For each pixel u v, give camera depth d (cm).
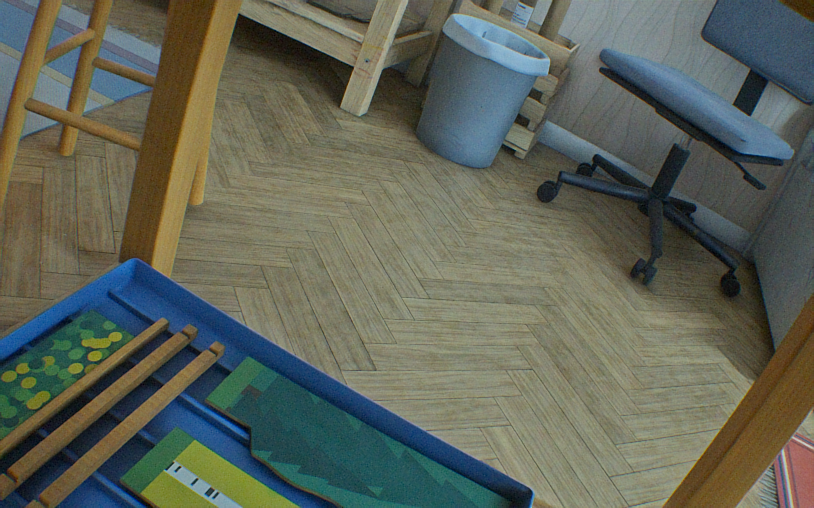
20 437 47.9
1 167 94.2
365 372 106.9
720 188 223.2
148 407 55.6
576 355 133.3
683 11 208.4
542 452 106.3
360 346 111.6
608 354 138.1
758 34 186.5
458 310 131.0
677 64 214.7
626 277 172.0
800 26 178.2
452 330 124.9
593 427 116.3
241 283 113.2
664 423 124.9
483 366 119.5
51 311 58.7
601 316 150.1
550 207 190.5
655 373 138.7
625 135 227.9
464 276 142.2
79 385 54.6
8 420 48.8
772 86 206.6
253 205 134.3
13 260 95.2
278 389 64.7
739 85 210.2
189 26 61.1
